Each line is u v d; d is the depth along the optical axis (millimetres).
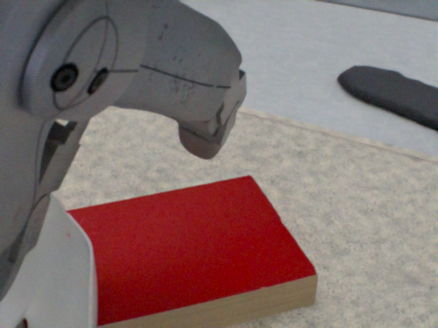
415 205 571
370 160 618
